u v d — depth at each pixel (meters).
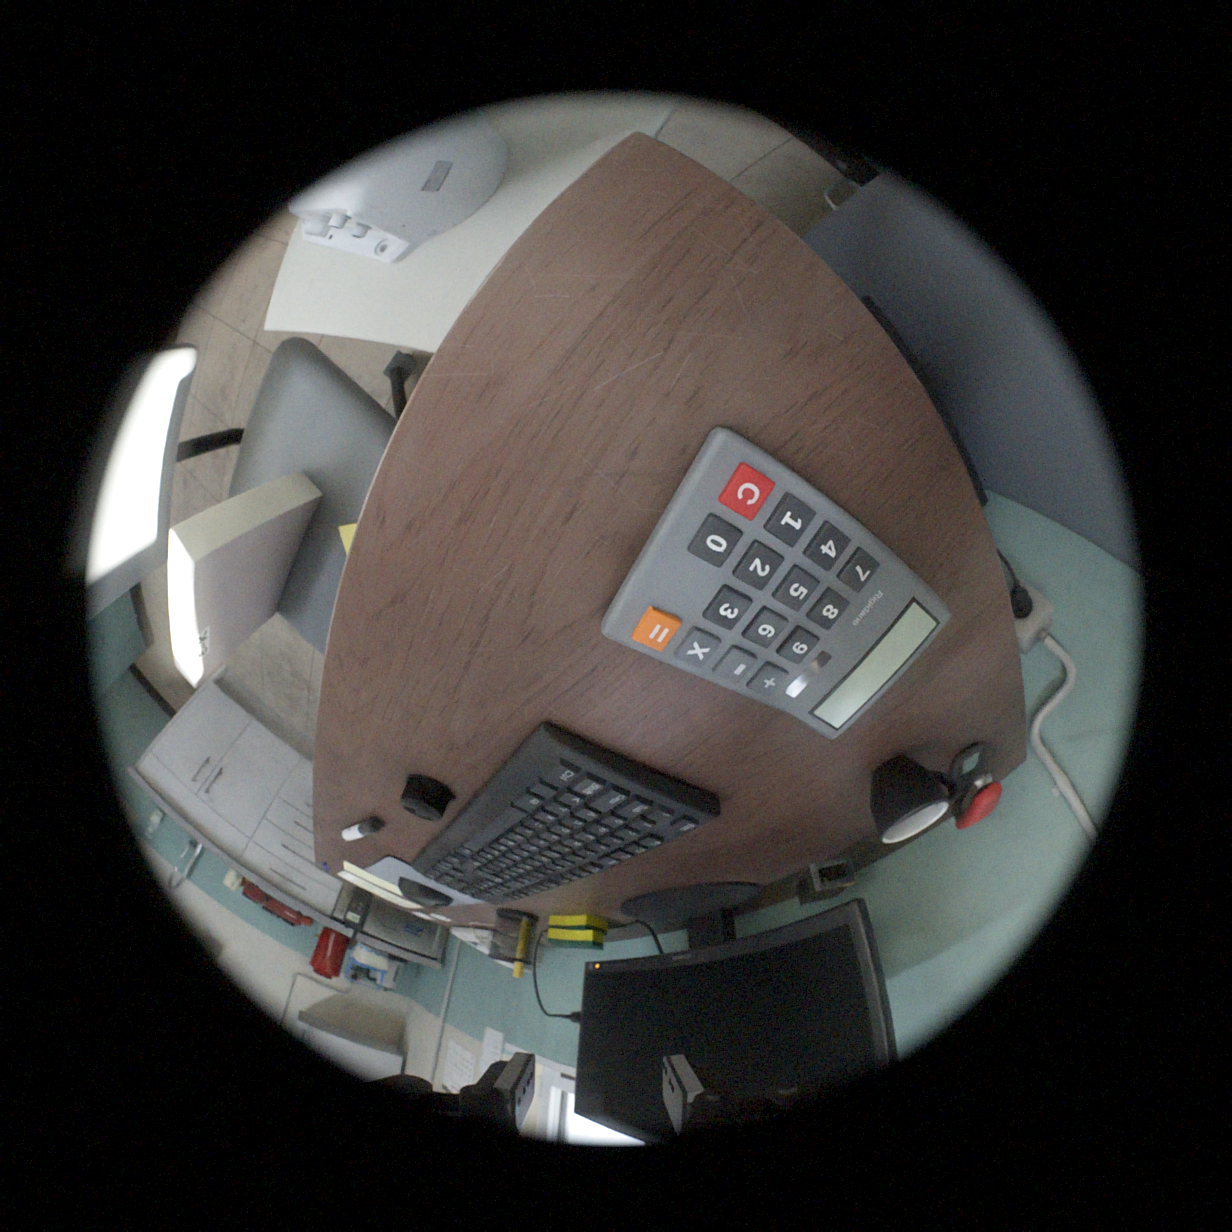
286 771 1.300
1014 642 0.167
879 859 0.375
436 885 0.459
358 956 0.979
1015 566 0.392
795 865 0.349
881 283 0.311
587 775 0.212
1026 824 0.220
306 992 0.786
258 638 1.201
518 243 0.086
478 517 0.146
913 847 0.347
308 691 1.352
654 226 0.082
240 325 0.518
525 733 0.218
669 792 0.225
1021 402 0.249
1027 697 0.302
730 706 0.199
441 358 0.110
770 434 0.123
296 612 0.494
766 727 0.208
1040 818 0.206
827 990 0.189
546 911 0.489
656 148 0.060
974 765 0.235
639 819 0.233
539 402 0.121
